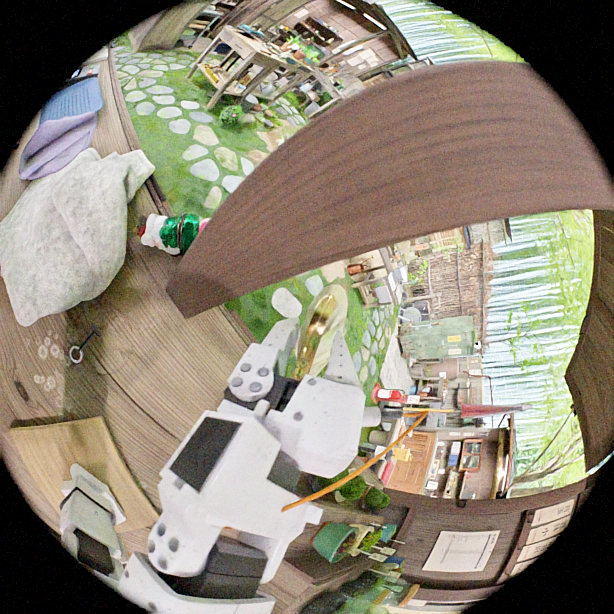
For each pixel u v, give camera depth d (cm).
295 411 7.9
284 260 8.3
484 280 304.3
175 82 65.2
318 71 146.8
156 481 14.5
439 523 38.4
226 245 9.6
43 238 6.0
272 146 156.4
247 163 131.9
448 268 363.3
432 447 249.0
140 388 16.8
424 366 406.5
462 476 196.5
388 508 58.3
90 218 9.9
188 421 20.4
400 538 40.2
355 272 214.5
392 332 321.8
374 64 148.7
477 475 178.1
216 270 11.6
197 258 11.9
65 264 9.1
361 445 213.6
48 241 6.7
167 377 19.6
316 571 13.1
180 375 20.9
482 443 206.4
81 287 11.4
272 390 9.3
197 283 14.2
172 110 74.6
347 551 16.6
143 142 66.1
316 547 17.9
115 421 13.4
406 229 5.1
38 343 7.0
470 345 250.4
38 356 6.8
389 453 166.6
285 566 13.6
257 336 127.0
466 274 339.6
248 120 121.5
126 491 10.2
